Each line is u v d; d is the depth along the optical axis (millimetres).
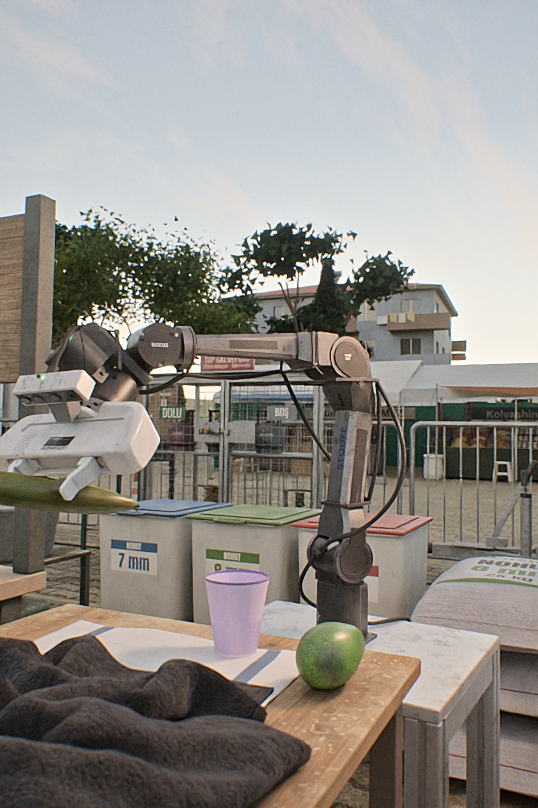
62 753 352
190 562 2392
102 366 799
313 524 2079
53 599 3870
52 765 344
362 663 685
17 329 936
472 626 1575
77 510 704
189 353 840
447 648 940
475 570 1775
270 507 2491
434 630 1026
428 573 4832
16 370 933
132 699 473
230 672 648
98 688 476
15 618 896
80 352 773
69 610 869
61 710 415
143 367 841
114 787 354
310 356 919
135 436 691
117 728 399
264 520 2155
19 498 674
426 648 938
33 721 411
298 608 1142
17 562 904
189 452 4430
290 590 2221
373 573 1993
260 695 580
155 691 481
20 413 915
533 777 1524
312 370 975
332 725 538
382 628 1032
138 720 414
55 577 4502
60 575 4576
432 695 769
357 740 513
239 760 424
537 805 1544
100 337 795
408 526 2068
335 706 576
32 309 915
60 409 733
